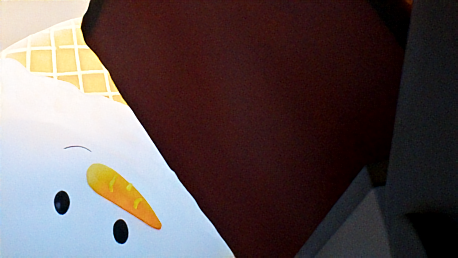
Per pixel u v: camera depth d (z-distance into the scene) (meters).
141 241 0.158
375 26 0.075
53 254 0.146
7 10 0.218
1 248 0.142
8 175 0.156
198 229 0.168
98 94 0.191
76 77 0.192
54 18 0.225
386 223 0.051
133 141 0.179
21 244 0.144
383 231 0.054
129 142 0.179
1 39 0.206
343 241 0.062
